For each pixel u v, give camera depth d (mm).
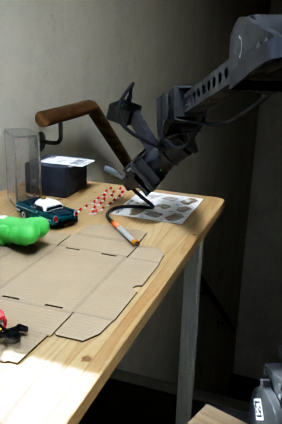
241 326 6843
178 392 1438
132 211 1196
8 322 727
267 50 504
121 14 1936
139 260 934
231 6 3760
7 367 637
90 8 1695
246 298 6708
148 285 849
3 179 1358
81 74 1695
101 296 803
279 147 6039
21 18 1343
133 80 2139
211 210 1221
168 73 2574
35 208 1167
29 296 798
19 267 893
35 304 776
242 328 6846
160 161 1049
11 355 654
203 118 960
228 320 5303
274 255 6423
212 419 776
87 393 596
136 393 1803
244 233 6304
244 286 6670
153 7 2247
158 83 2448
